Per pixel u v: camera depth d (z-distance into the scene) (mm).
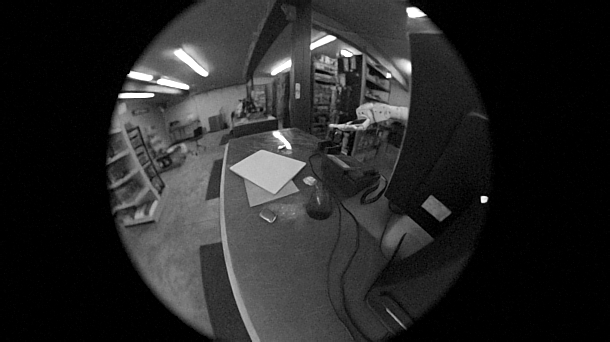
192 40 631
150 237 543
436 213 100
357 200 353
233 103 5170
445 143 76
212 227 1099
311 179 431
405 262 91
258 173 446
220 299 418
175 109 3345
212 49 1196
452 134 62
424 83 69
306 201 355
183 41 527
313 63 2269
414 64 65
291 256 210
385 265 160
